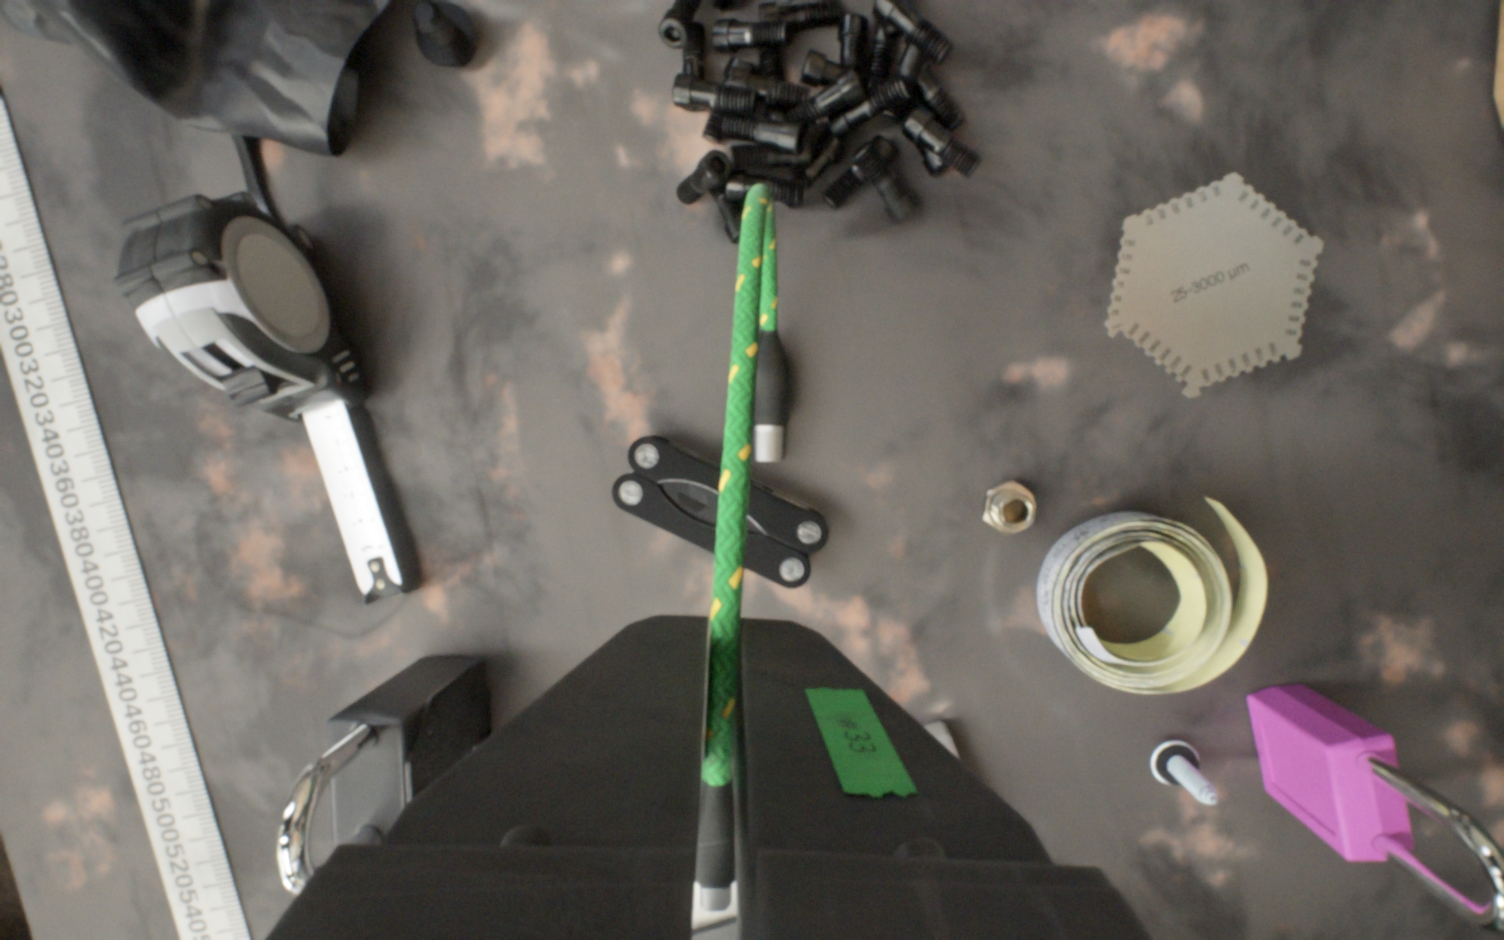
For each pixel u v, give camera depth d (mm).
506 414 276
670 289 266
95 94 276
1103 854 274
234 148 274
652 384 270
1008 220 255
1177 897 273
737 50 253
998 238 256
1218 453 257
